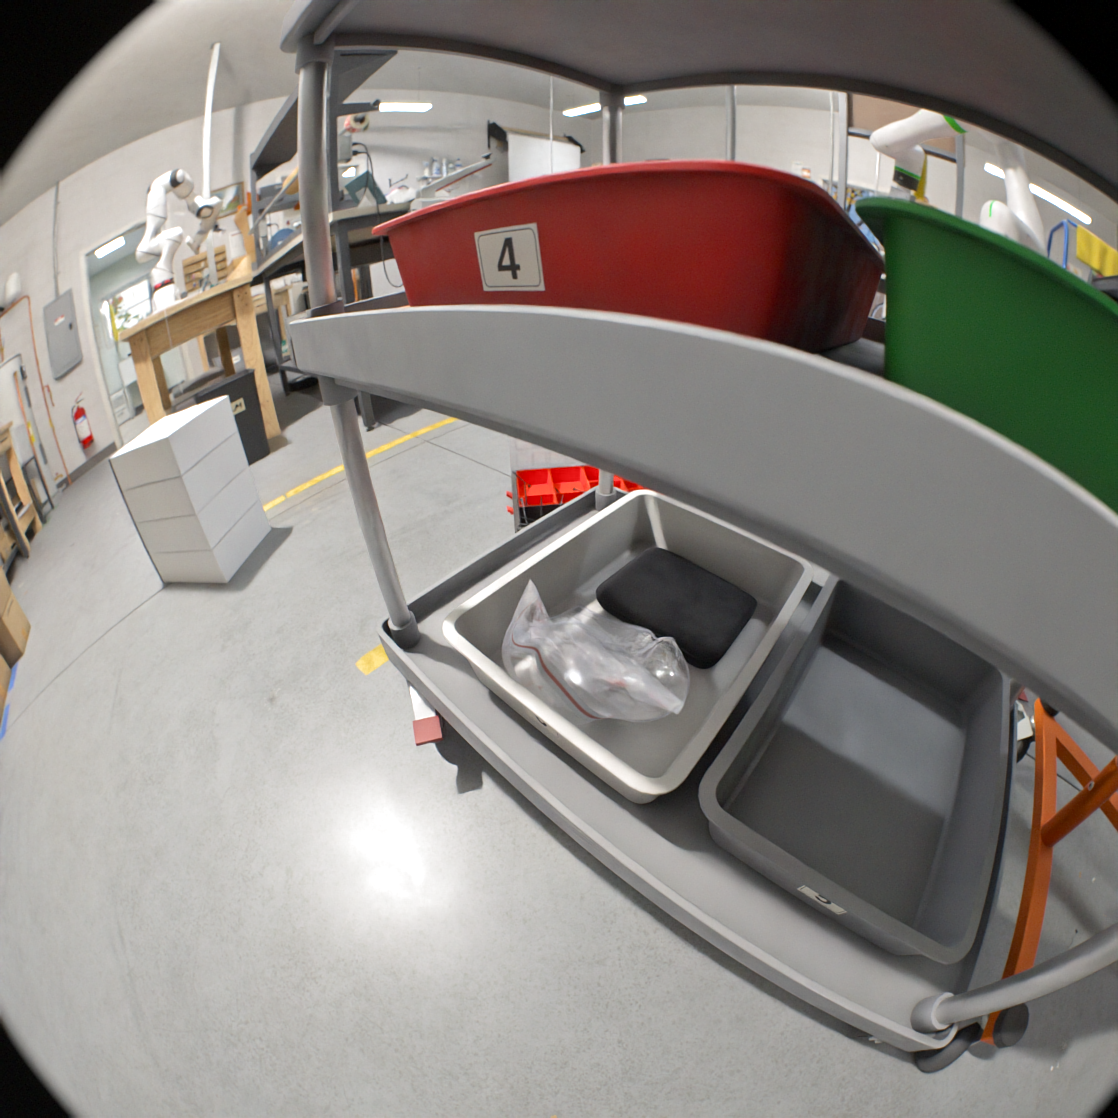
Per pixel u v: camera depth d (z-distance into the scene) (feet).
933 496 0.275
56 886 0.898
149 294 9.828
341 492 4.193
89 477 6.779
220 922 1.279
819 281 0.568
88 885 1.059
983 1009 0.469
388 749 2.121
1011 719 1.401
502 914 1.558
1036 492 0.205
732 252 0.423
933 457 0.261
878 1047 0.944
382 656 2.585
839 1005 0.771
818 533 0.367
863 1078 0.853
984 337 0.302
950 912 0.823
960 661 1.509
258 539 3.533
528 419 0.552
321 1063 0.934
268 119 6.098
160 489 2.499
